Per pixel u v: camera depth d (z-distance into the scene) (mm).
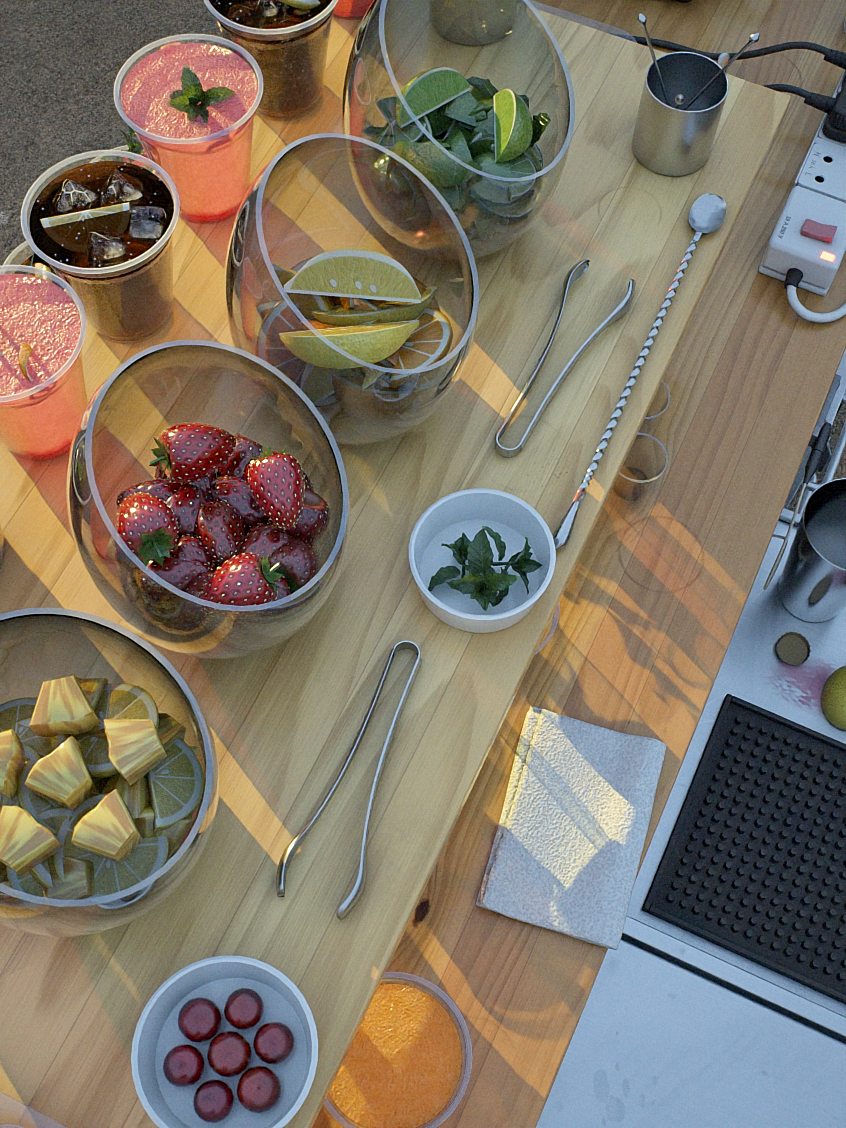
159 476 710
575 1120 938
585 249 873
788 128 1192
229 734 719
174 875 684
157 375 824
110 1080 638
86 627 746
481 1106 819
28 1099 634
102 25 2544
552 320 846
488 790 911
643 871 1039
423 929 868
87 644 742
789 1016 986
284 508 671
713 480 1024
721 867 1038
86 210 764
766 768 1068
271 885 682
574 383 824
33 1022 650
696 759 1081
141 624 747
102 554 767
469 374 827
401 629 748
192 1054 625
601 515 1009
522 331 842
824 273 1081
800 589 1092
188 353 831
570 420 812
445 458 799
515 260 868
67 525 775
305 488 711
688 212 888
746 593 981
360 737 716
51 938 669
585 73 945
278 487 668
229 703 727
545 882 877
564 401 818
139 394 817
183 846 643
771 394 1061
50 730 626
